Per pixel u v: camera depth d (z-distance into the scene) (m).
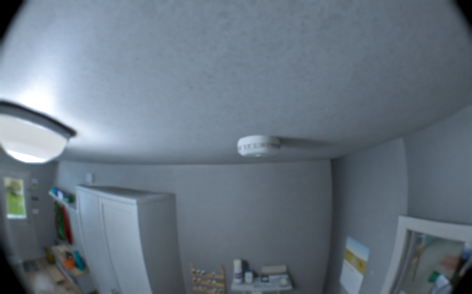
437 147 0.220
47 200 1.432
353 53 0.106
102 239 0.769
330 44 0.103
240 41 0.110
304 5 0.070
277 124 0.321
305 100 0.213
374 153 0.623
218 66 0.142
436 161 0.223
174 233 1.173
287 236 1.117
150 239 0.845
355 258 0.632
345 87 0.167
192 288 1.079
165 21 0.081
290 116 0.276
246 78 0.164
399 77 0.116
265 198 1.212
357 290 0.473
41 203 1.226
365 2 0.050
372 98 0.182
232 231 1.183
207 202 1.261
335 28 0.084
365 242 0.588
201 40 0.106
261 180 1.247
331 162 1.181
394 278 0.259
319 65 0.134
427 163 0.269
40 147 0.155
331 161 1.181
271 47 0.116
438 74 0.070
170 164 1.285
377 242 0.486
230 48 0.118
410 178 0.357
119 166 1.459
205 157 0.825
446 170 0.171
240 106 0.236
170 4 0.067
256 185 1.244
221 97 0.206
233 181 1.274
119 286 0.668
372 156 0.641
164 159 0.913
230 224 1.198
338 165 1.053
